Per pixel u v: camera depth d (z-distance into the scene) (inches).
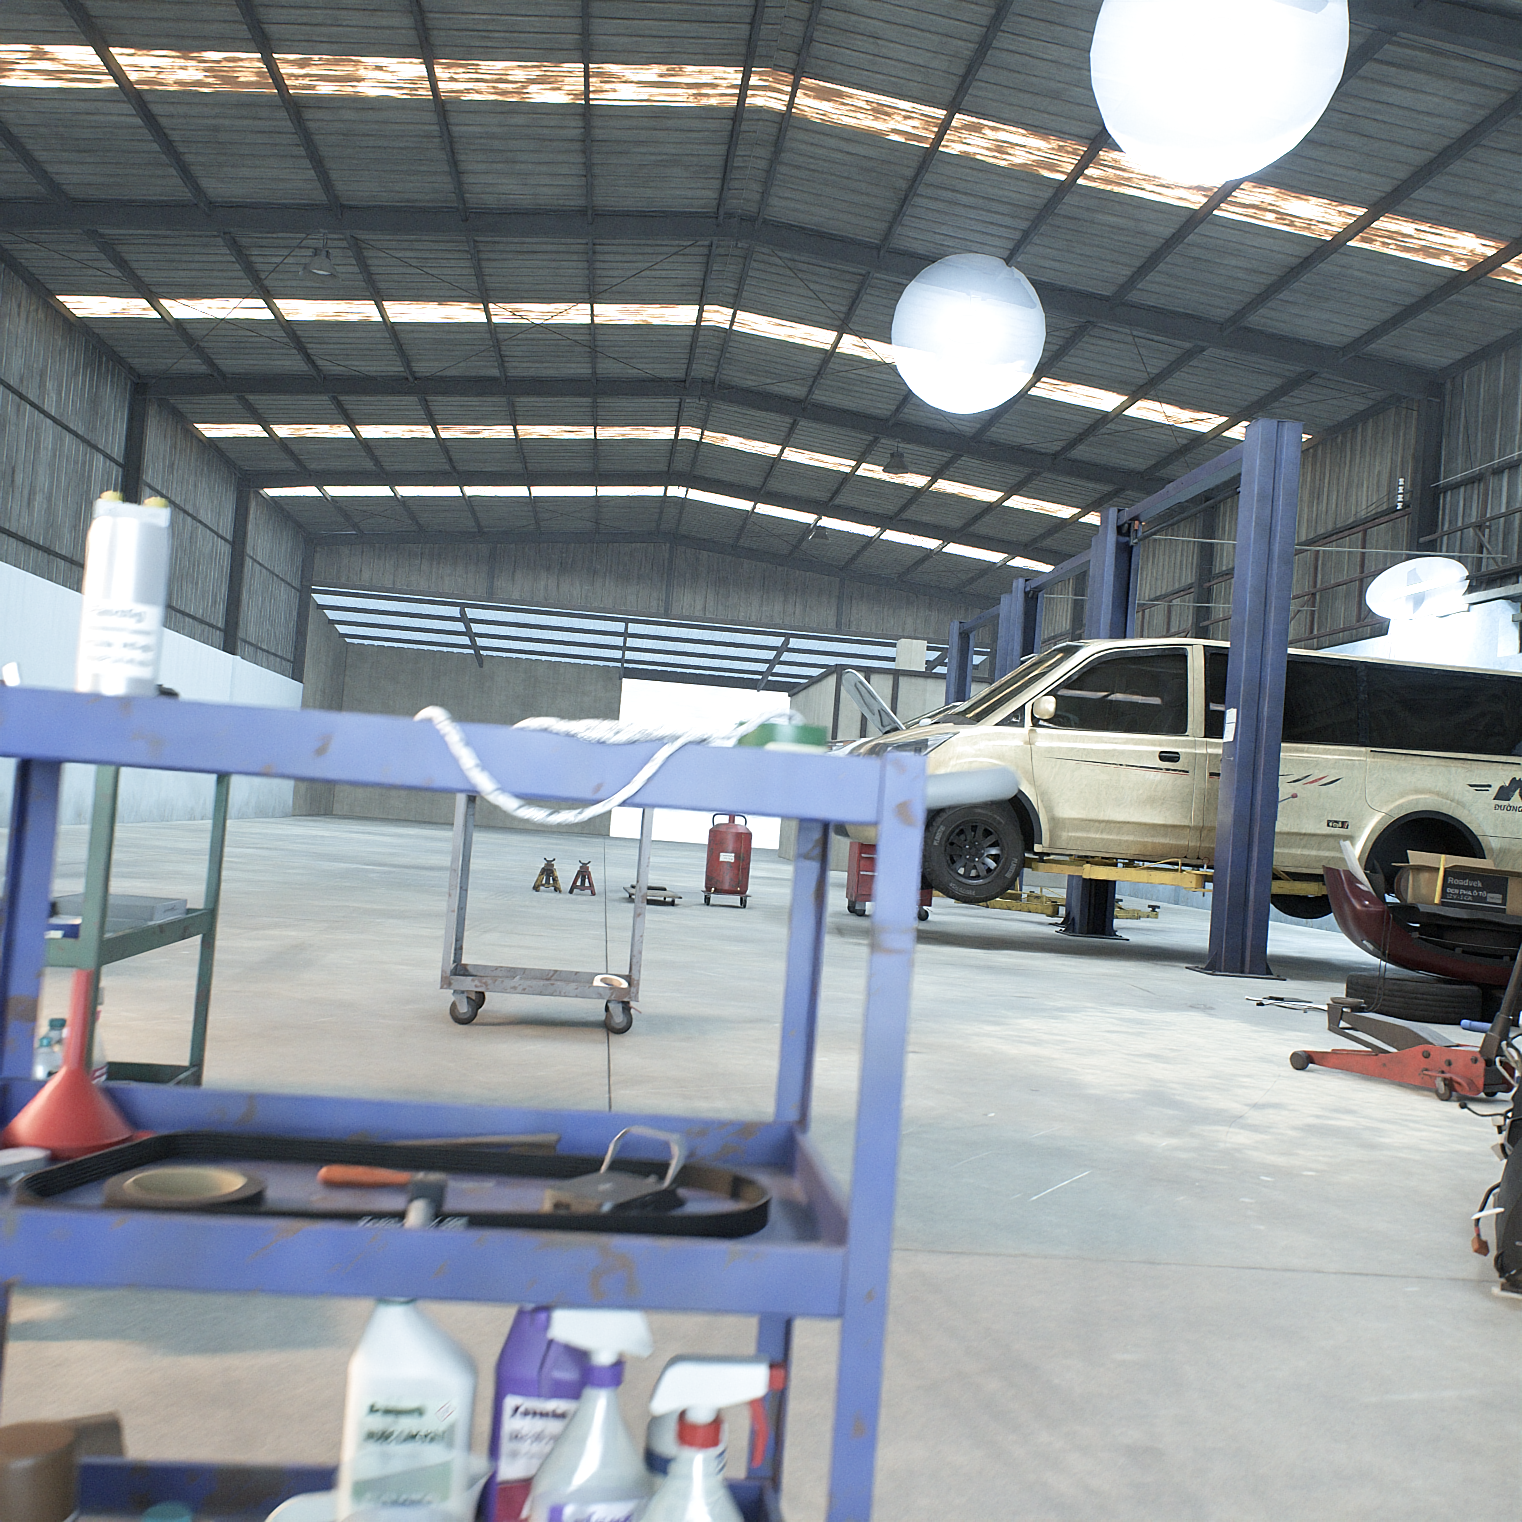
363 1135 52.82
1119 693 474.30
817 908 55.25
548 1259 37.91
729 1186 49.38
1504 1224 109.41
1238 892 380.56
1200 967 384.88
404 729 37.88
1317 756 409.47
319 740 37.65
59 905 112.10
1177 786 404.04
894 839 38.97
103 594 49.20
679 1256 38.26
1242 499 391.06
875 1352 38.57
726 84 498.71
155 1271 36.91
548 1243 37.92
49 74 482.08
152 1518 39.12
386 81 491.81
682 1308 38.24
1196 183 511.83
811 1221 47.17
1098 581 503.11
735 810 38.72
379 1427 49.05
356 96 500.79
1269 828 381.86
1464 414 620.80
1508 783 415.10
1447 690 471.00
